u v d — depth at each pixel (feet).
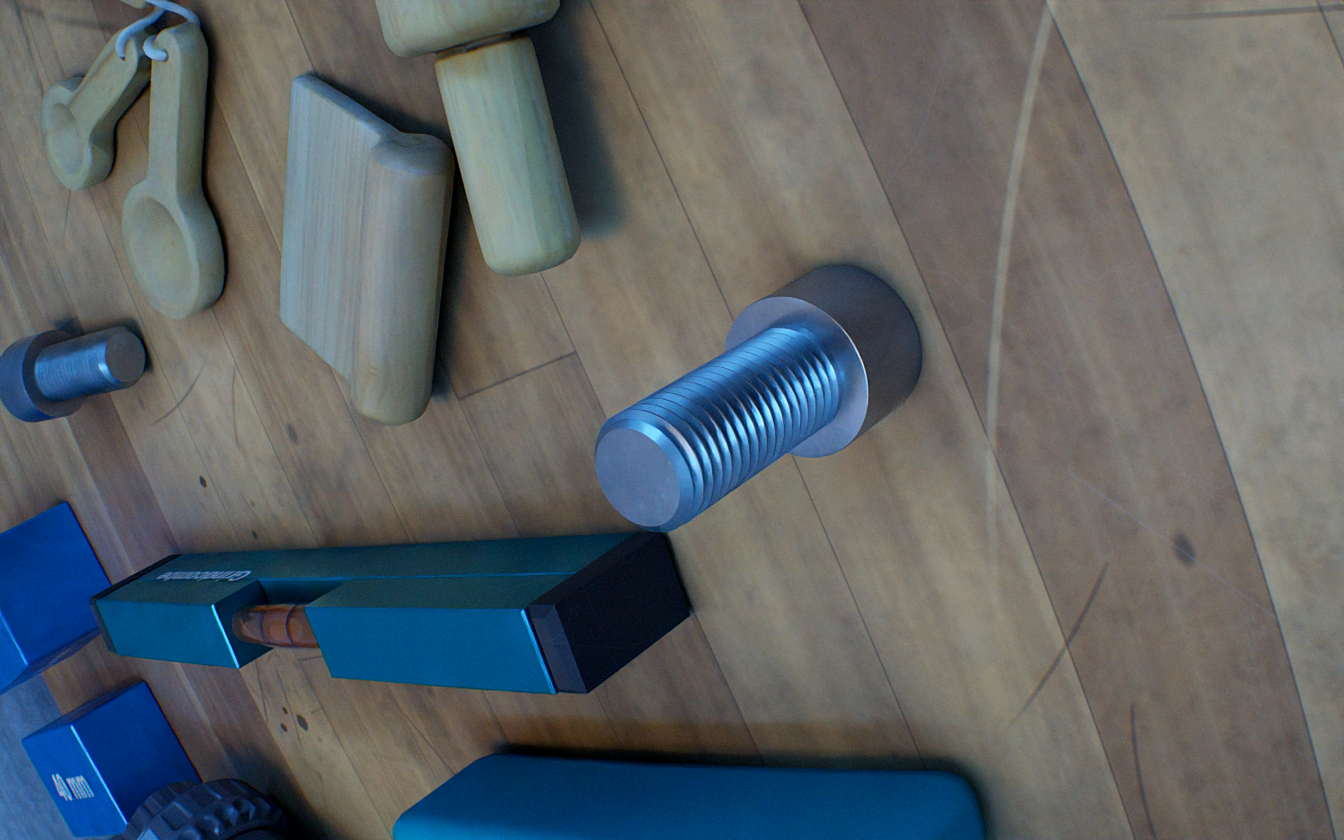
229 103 1.155
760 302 0.805
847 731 0.977
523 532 1.113
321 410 1.225
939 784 0.900
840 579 0.931
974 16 0.727
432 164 0.963
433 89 0.997
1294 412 0.693
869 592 0.920
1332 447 0.685
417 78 1.003
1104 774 0.853
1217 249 0.690
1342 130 0.622
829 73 0.796
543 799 1.090
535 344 1.027
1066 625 0.833
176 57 1.110
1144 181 0.702
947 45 0.744
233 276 1.240
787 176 0.841
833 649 0.957
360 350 1.047
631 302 0.955
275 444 1.294
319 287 1.113
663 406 0.708
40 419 1.455
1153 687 0.808
